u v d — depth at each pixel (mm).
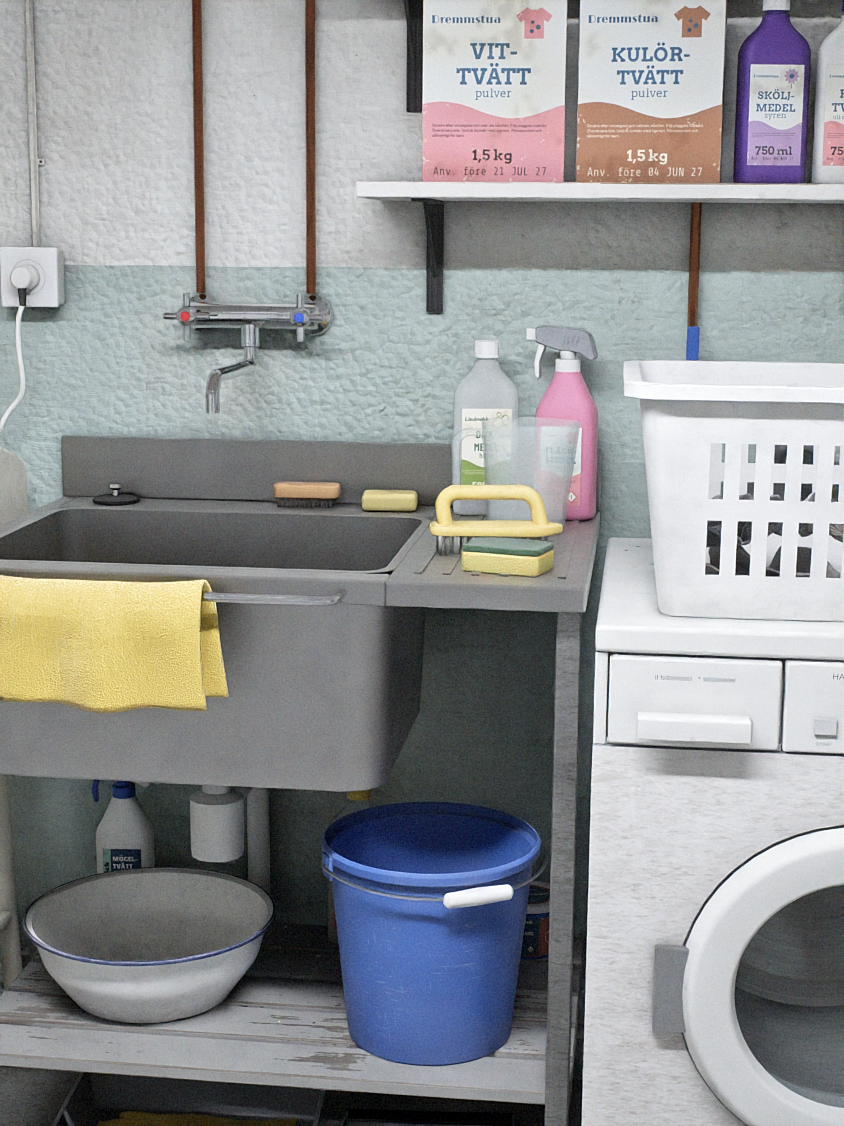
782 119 2210
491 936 2137
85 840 2672
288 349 2491
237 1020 2285
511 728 2554
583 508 2366
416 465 2479
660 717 1857
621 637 1871
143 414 2536
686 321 2411
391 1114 2522
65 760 2098
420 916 2102
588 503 2368
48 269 2465
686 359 2337
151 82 2441
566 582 1955
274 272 2471
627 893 1924
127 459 2533
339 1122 2507
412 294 2453
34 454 2570
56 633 1944
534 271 2424
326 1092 2595
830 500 1853
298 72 2413
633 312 2418
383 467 2486
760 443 1843
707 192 2177
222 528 2429
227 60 2423
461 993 2139
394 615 2049
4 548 2226
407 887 2094
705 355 2417
